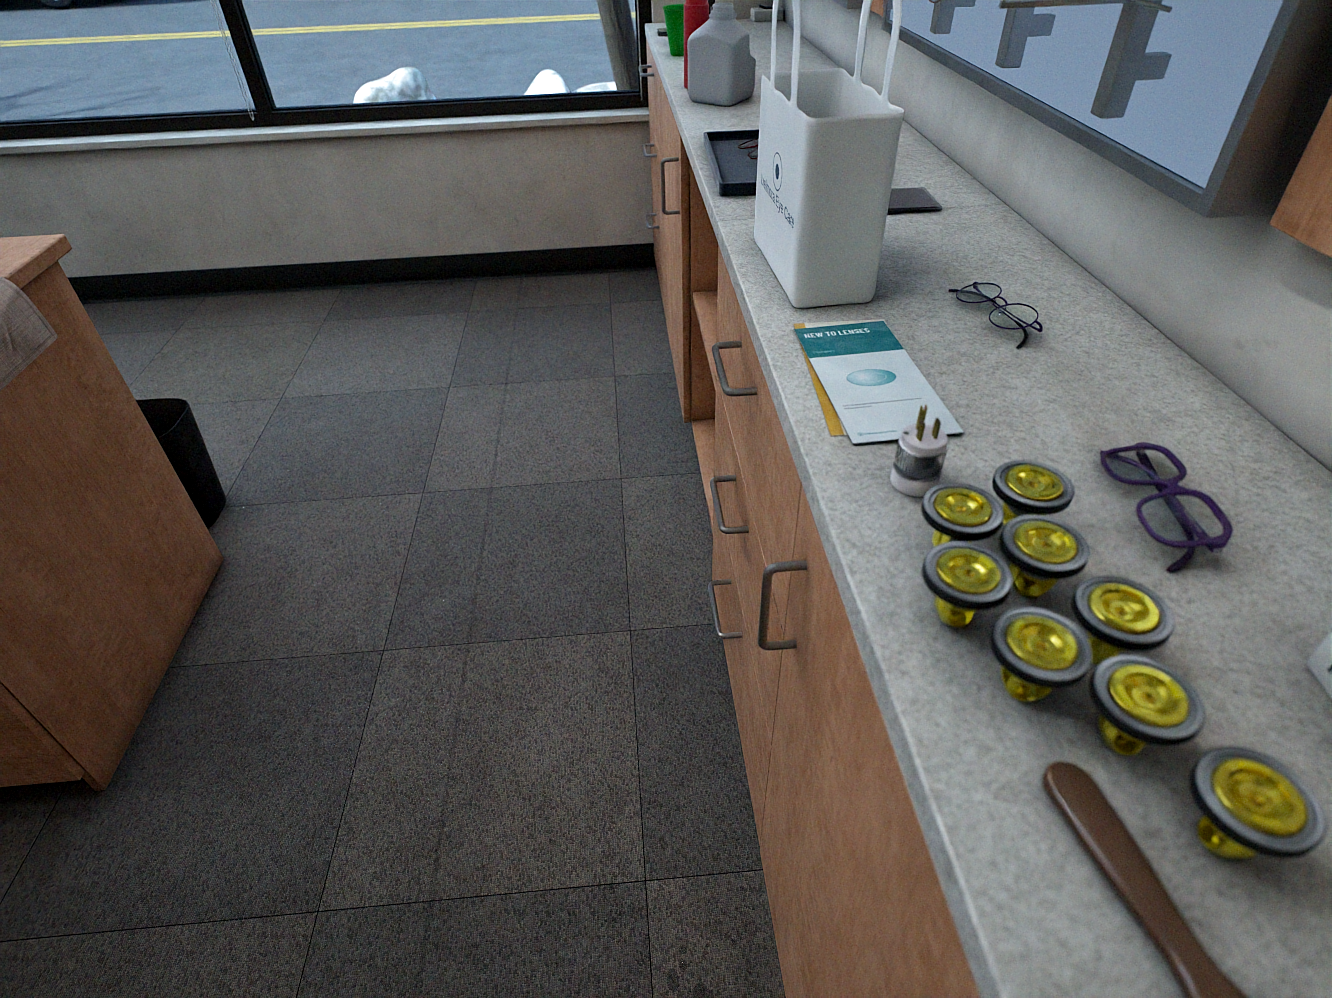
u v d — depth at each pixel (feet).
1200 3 2.110
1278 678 1.543
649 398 7.325
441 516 6.092
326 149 8.430
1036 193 3.353
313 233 9.000
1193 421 2.225
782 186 2.790
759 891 3.833
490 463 6.608
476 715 4.667
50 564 4.067
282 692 4.837
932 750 1.442
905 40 4.084
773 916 3.384
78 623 4.239
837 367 2.491
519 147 8.575
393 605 5.377
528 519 6.035
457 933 3.722
